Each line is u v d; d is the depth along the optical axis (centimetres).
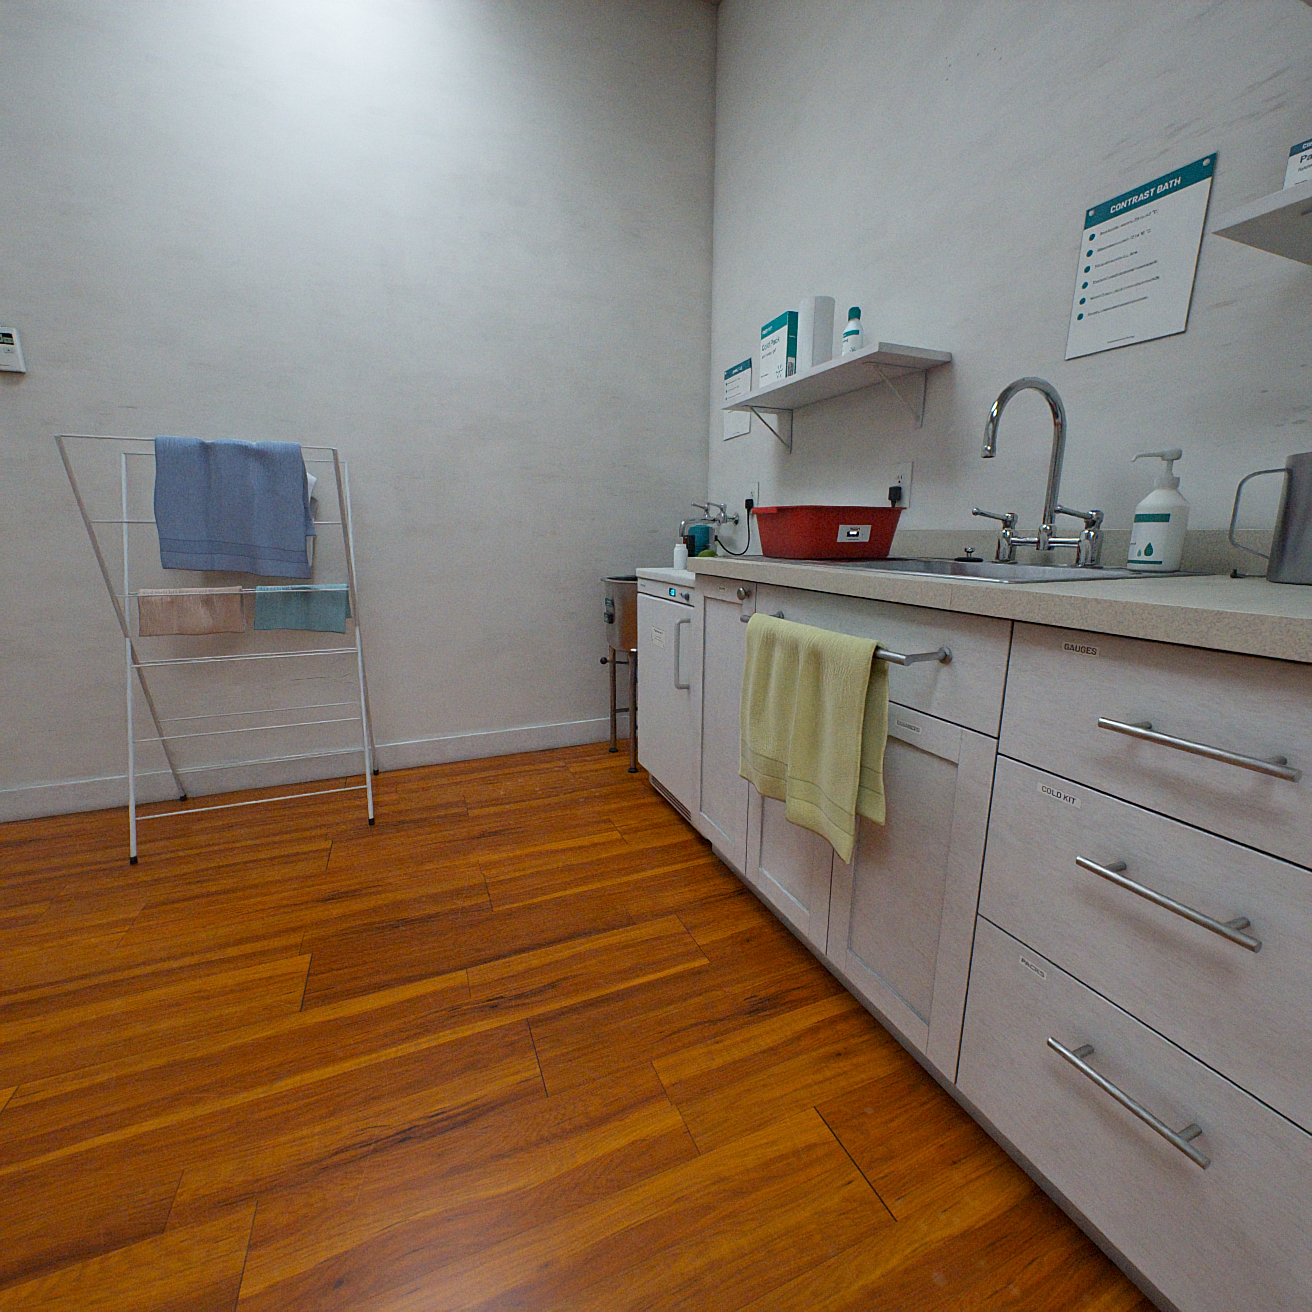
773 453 230.8
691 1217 87.5
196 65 187.8
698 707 171.3
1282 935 57.4
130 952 141.7
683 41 240.4
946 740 92.1
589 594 268.7
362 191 209.8
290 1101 105.0
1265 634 55.1
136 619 208.2
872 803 98.3
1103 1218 75.4
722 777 162.4
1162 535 105.1
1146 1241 70.9
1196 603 62.9
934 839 96.6
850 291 186.6
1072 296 126.9
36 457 190.7
